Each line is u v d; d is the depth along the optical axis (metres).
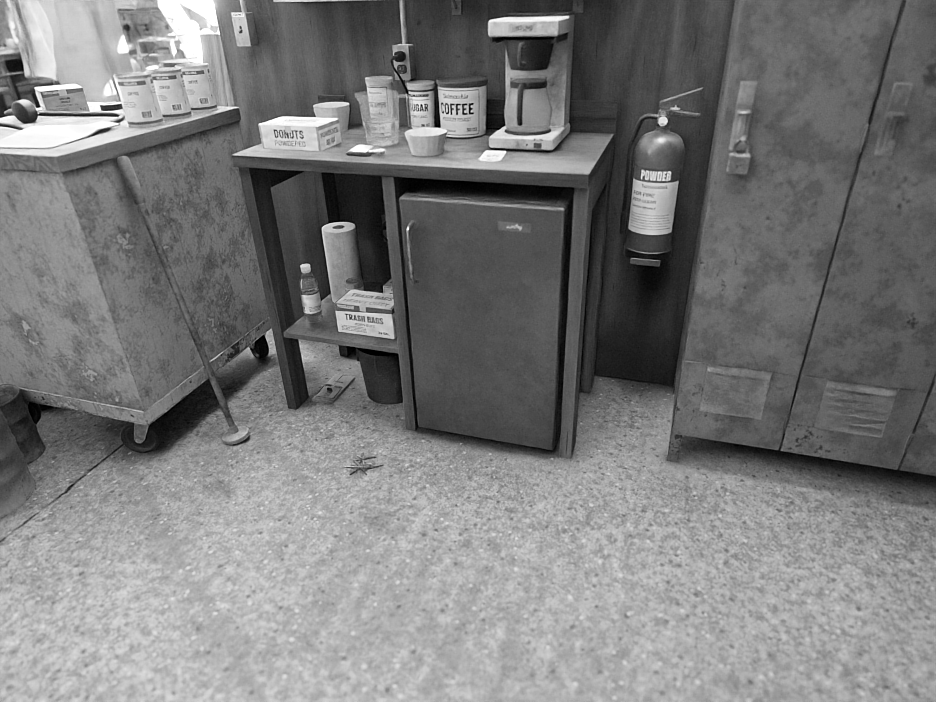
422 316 1.943
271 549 1.762
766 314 1.694
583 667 1.435
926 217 1.473
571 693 1.383
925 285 1.542
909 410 1.700
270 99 2.346
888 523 1.787
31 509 1.927
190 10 6.353
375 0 2.063
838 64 1.385
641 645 1.478
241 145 2.260
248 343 2.429
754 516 1.822
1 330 2.017
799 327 1.684
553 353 1.863
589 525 1.808
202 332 2.196
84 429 2.276
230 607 1.600
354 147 1.852
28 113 1.992
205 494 1.963
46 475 2.062
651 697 1.371
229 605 1.605
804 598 1.579
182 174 2.013
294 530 1.821
